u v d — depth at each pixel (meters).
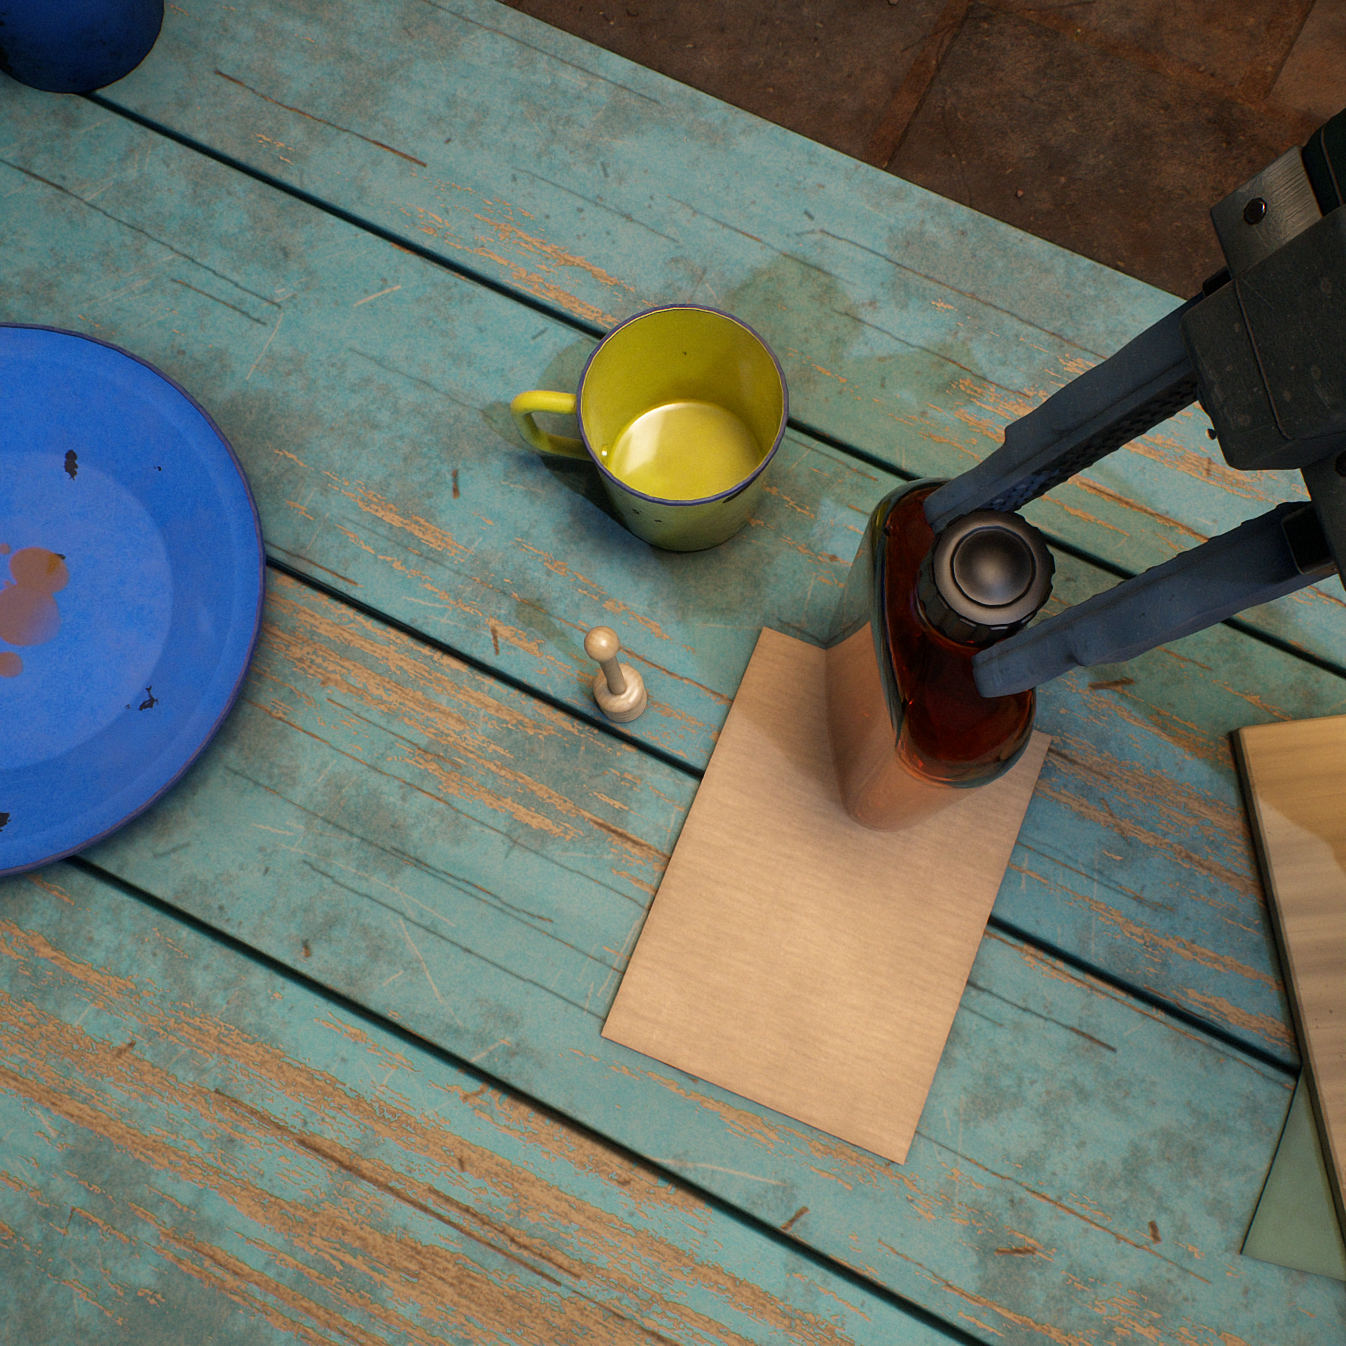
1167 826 0.525
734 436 0.561
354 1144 0.510
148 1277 0.503
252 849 0.533
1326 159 0.235
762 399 0.523
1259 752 0.520
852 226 0.581
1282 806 0.516
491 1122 0.510
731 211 0.584
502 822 0.533
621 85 0.597
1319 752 0.519
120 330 0.579
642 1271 0.498
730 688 0.541
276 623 0.552
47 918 0.530
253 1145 0.511
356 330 0.577
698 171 0.588
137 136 0.598
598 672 0.544
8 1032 0.522
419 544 0.557
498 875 0.529
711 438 0.561
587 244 0.582
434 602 0.551
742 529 0.554
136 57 0.601
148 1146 0.512
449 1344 0.495
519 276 0.580
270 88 0.601
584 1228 0.502
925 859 0.521
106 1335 0.499
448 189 0.589
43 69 0.587
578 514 0.557
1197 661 0.538
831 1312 0.494
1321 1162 0.498
